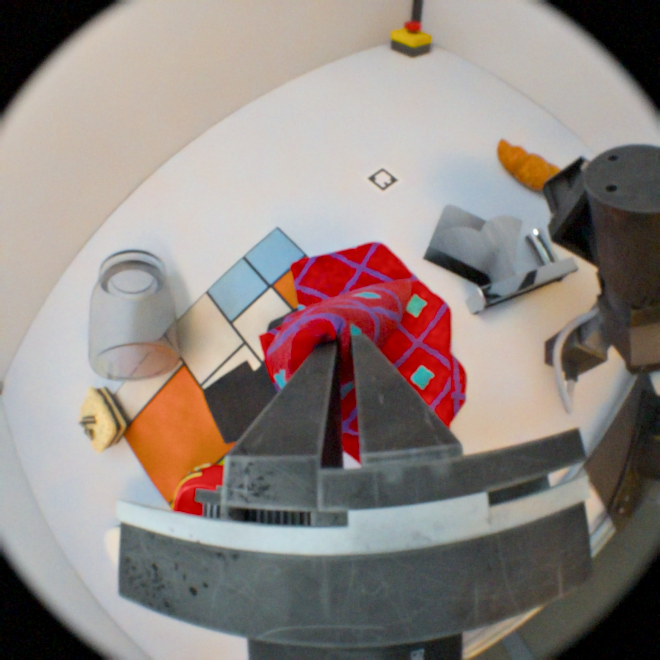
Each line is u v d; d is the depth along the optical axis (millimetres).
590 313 149
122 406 338
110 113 262
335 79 418
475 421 296
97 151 297
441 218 342
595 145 328
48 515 321
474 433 294
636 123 208
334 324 125
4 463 302
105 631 228
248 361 329
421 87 397
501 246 289
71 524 314
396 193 356
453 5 295
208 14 217
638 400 235
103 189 361
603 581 484
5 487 270
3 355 363
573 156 346
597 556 622
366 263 333
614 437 234
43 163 230
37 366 377
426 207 348
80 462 333
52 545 291
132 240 391
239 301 346
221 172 393
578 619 422
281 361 164
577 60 215
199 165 403
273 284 345
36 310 396
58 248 361
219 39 270
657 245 58
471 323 317
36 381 372
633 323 94
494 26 284
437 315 301
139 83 255
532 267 320
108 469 327
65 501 323
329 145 382
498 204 340
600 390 280
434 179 355
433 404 272
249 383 315
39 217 287
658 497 186
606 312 128
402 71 411
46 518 320
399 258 326
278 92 424
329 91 411
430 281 330
